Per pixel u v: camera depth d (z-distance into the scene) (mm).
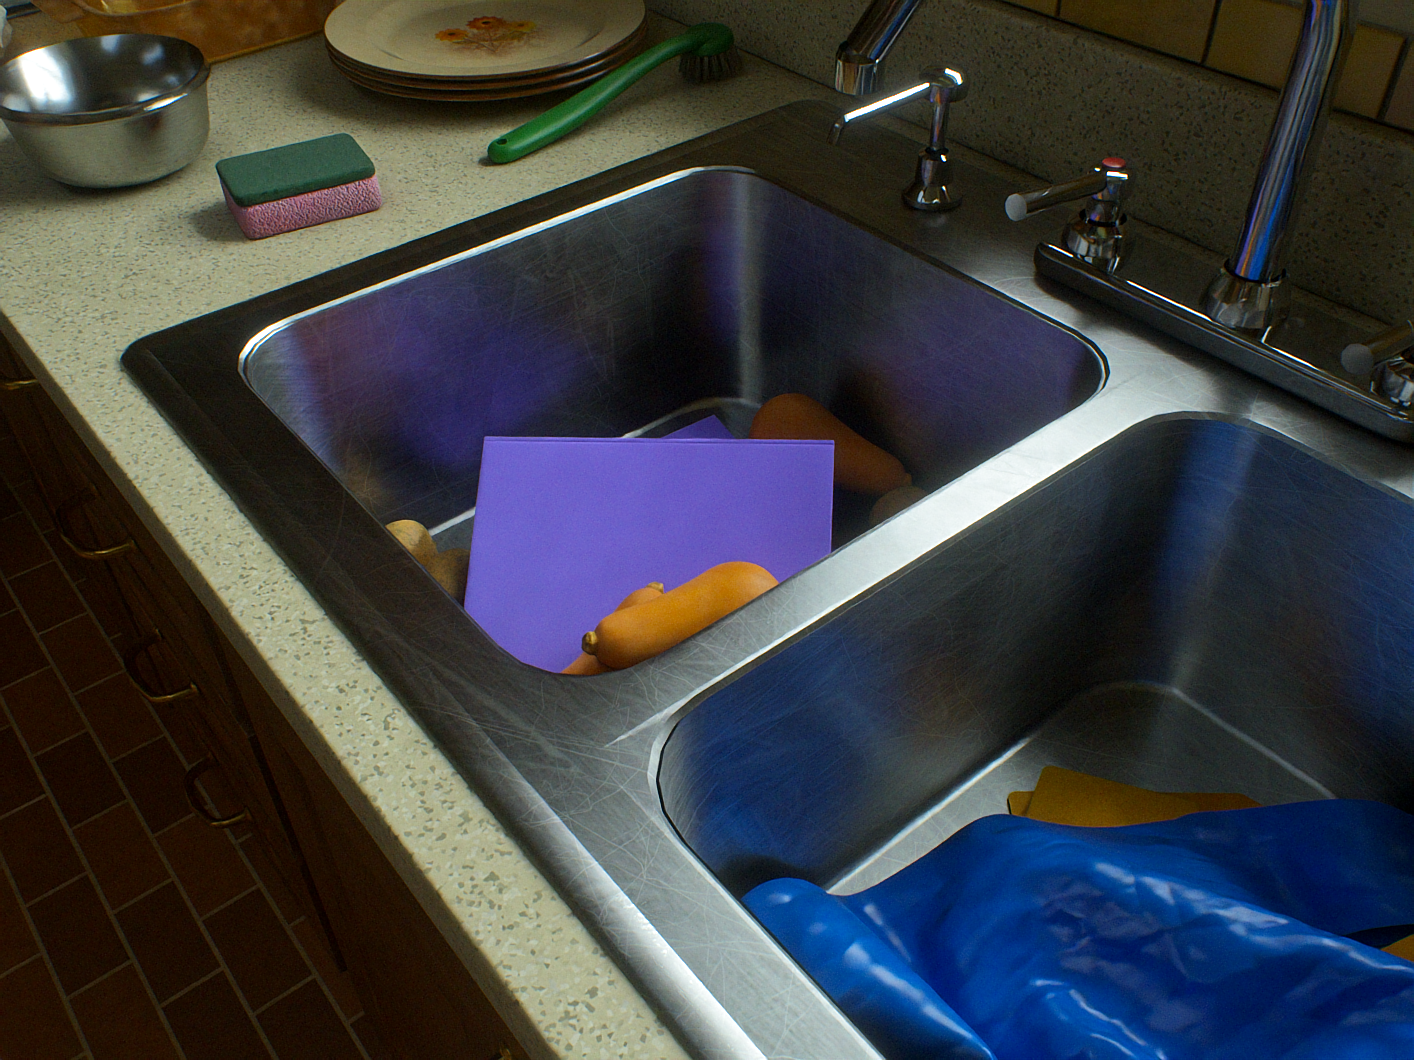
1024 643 703
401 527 844
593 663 721
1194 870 653
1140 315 736
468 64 1016
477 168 927
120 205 894
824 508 786
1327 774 718
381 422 846
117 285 810
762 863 631
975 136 919
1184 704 773
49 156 873
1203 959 582
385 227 862
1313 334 691
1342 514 649
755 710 564
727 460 804
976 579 636
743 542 786
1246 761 741
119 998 1431
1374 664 668
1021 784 732
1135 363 713
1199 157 785
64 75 947
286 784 985
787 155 925
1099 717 768
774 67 1057
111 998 1432
